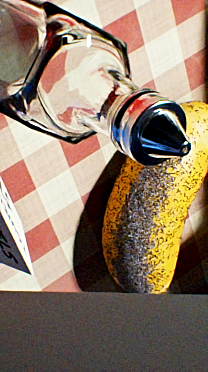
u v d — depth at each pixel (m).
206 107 0.456
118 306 0.055
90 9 0.401
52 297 0.057
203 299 0.057
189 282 0.561
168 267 0.471
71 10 0.395
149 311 0.055
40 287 0.473
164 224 0.446
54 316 0.054
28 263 0.396
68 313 0.054
